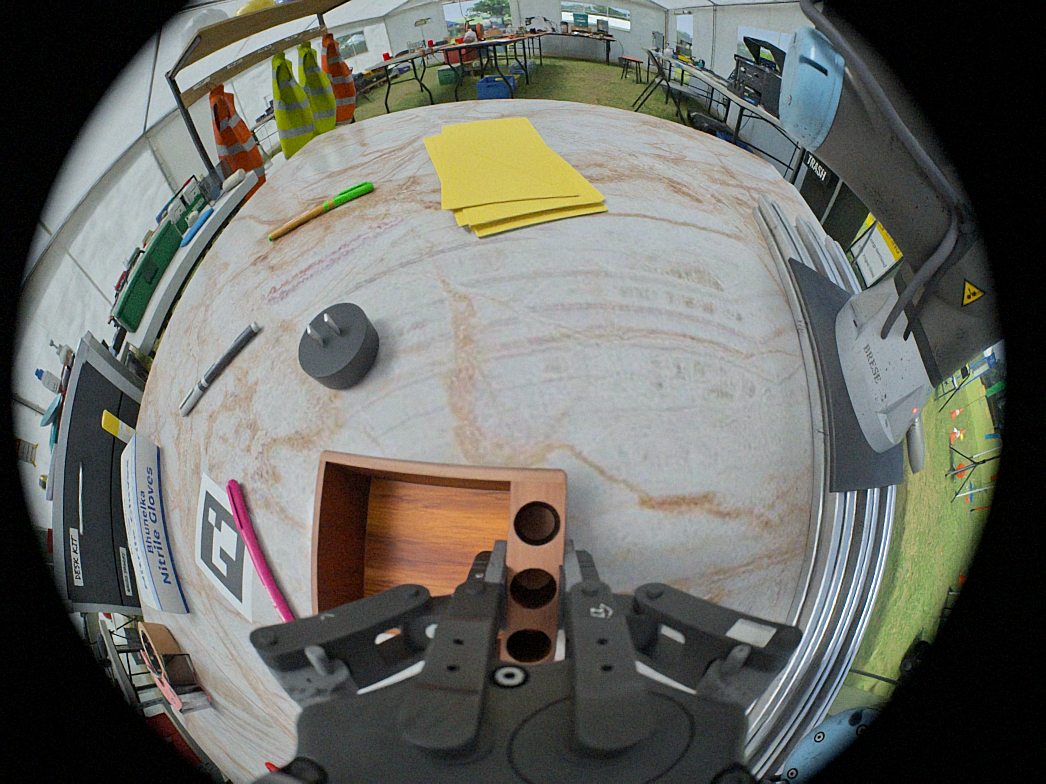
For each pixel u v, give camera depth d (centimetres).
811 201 80.1
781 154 125.0
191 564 13.3
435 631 5.4
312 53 55.8
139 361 130.9
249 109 174.9
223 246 30.9
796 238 18.5
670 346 18.3
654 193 24.8
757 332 18.2
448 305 20.6
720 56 127.1
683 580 12.9
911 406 5.5
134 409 27.9
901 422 6.7
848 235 68.7
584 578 9.3
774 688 5.2
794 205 25.9
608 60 329.1
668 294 19.8
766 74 50.1
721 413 16.3
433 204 25.6
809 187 77.1
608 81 260.7
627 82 266.2
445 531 14.6
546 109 35.5
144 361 138.2
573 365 18.3
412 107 233.6
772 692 5.1
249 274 25.7
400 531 14.7
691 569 13.1
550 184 23.8
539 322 19.5
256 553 13.7
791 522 12.8
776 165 139.5
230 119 41.1
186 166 129.7
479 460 16.5
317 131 101.3
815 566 9.9
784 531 12.7
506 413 17.4
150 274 37.3
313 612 9.1
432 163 29.3
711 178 26.6
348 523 13.1
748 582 11.9
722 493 14.5
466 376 18.5
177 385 21.2
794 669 5.2
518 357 18.7
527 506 12.8
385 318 20.7
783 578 11.3
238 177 50.7
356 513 14.0
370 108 265.2
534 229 23.0
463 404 17.8
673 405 16.8
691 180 26.1
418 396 18.2
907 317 5.0
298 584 13.8
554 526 13.4
